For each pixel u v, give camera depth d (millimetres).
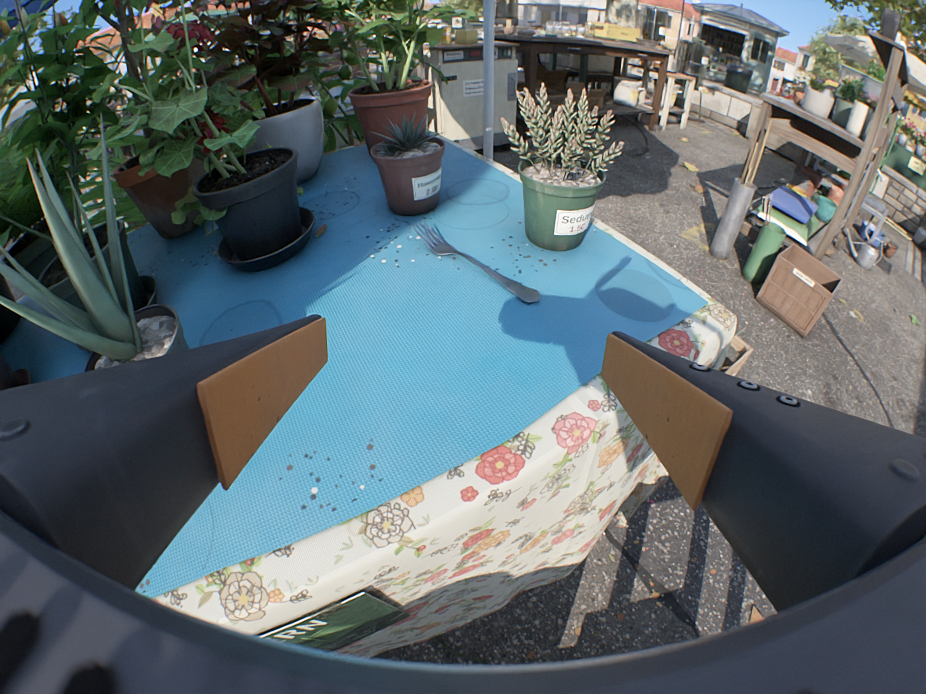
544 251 402
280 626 194
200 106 239
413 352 305
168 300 362
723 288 1550
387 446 248
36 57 141
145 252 448
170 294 370
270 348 66
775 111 1291
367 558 198
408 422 261
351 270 383
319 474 232
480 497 226
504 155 2592
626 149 2817
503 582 426
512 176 547
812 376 1185
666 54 2689
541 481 257
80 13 166
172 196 414
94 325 163
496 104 2315
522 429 256
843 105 987
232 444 52
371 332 321
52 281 237
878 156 1376
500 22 2671
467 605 473
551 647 686
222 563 184
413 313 337
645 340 311
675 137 3255
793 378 1184
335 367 295
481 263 387
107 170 151
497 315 334
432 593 339
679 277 377
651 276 374
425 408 269
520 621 733
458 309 340
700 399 55
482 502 227
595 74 3529
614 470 349
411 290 359
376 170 573
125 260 293
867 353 1258
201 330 326
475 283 365
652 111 3161
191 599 165
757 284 1576
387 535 208
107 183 155
